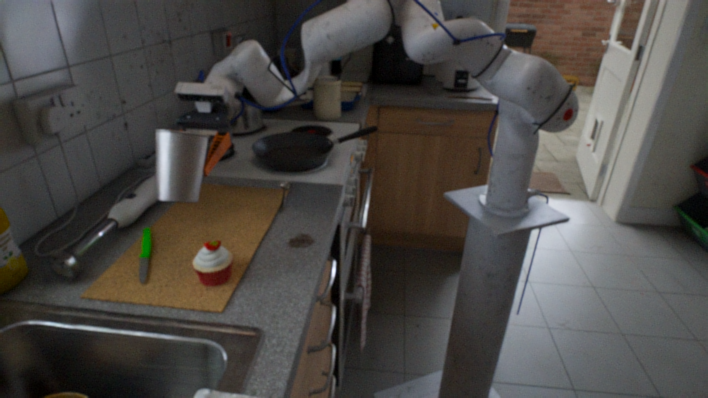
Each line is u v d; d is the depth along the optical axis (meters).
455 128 2.017
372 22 0.733
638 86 2.555
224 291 0.710
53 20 0.866
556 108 0.809
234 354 0.593
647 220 2.726
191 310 0.674
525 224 0.961
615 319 1.941
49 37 0.859
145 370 0.653
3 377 0.630
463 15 2.270
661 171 2.583
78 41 0.940
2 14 0.750
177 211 0.951
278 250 0.830
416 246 2.422
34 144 0.842
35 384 0.674
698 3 2.143
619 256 2.403
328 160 1.263
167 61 1.319
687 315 1.970
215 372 0.634
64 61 0.904
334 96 1.581
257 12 2.121
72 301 0.685
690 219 2.457
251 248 0.826
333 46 0.769
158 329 0.632
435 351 1.756
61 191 0.923
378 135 2.077
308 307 0.686
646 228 2.692
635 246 2.500
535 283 2.171
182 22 1.393
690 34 2.212
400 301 2.031
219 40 1.617
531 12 6.204
